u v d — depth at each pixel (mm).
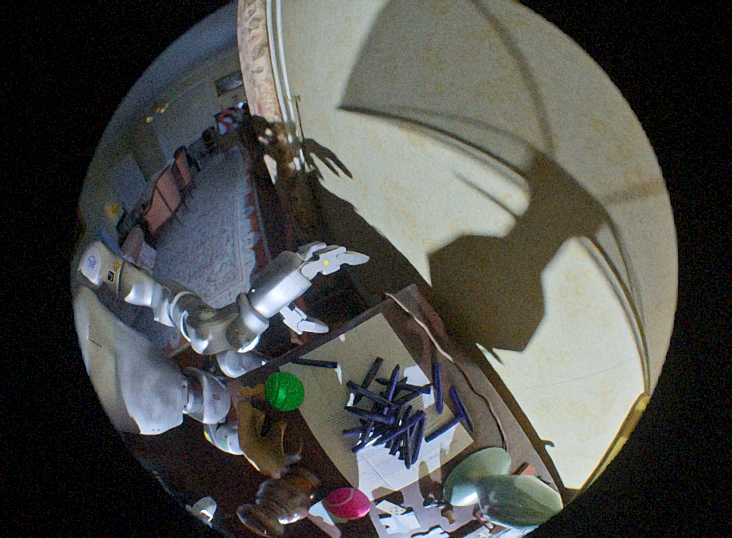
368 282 857
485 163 153
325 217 1068
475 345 316
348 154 415
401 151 255
